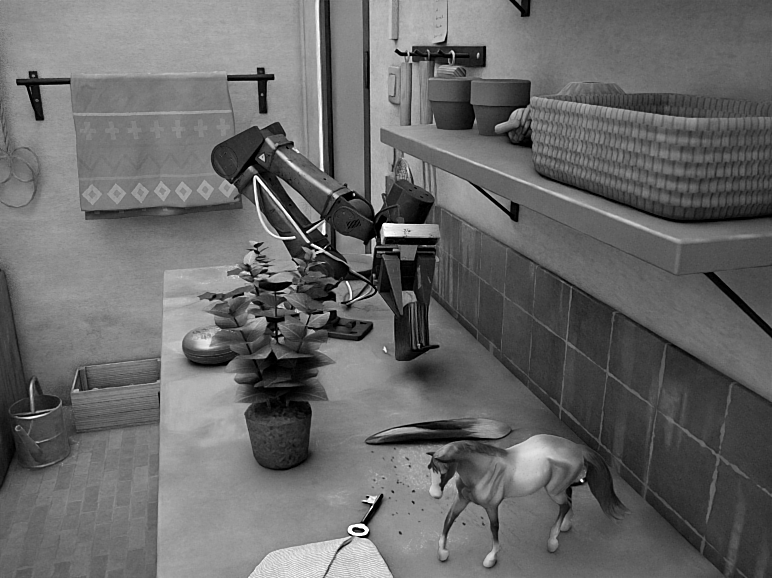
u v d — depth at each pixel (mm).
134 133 2494
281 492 854
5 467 2421
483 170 728
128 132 2486
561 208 584
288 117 2791
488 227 1219
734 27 646
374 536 776
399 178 1690
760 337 651
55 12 2460
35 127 2555
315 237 1289
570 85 729
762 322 577
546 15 967
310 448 947
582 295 928
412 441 963
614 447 887
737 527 689
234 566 732
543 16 975
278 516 810
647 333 802
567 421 997
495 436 966
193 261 2863
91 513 2230
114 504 2275
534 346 1074
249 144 1250
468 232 1284
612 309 872
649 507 822
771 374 643
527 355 1099
